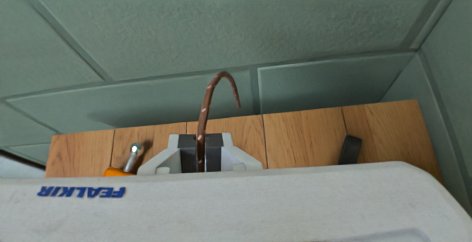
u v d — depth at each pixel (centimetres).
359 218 9.0
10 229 7.8
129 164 39.5
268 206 9.4
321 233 8.5
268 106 54.0
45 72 38.8
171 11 30.2
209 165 14.8
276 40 36.0
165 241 8.0
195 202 9.4
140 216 8.8
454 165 33.6
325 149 39.2
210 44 35.9
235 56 38.6
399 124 39.4
